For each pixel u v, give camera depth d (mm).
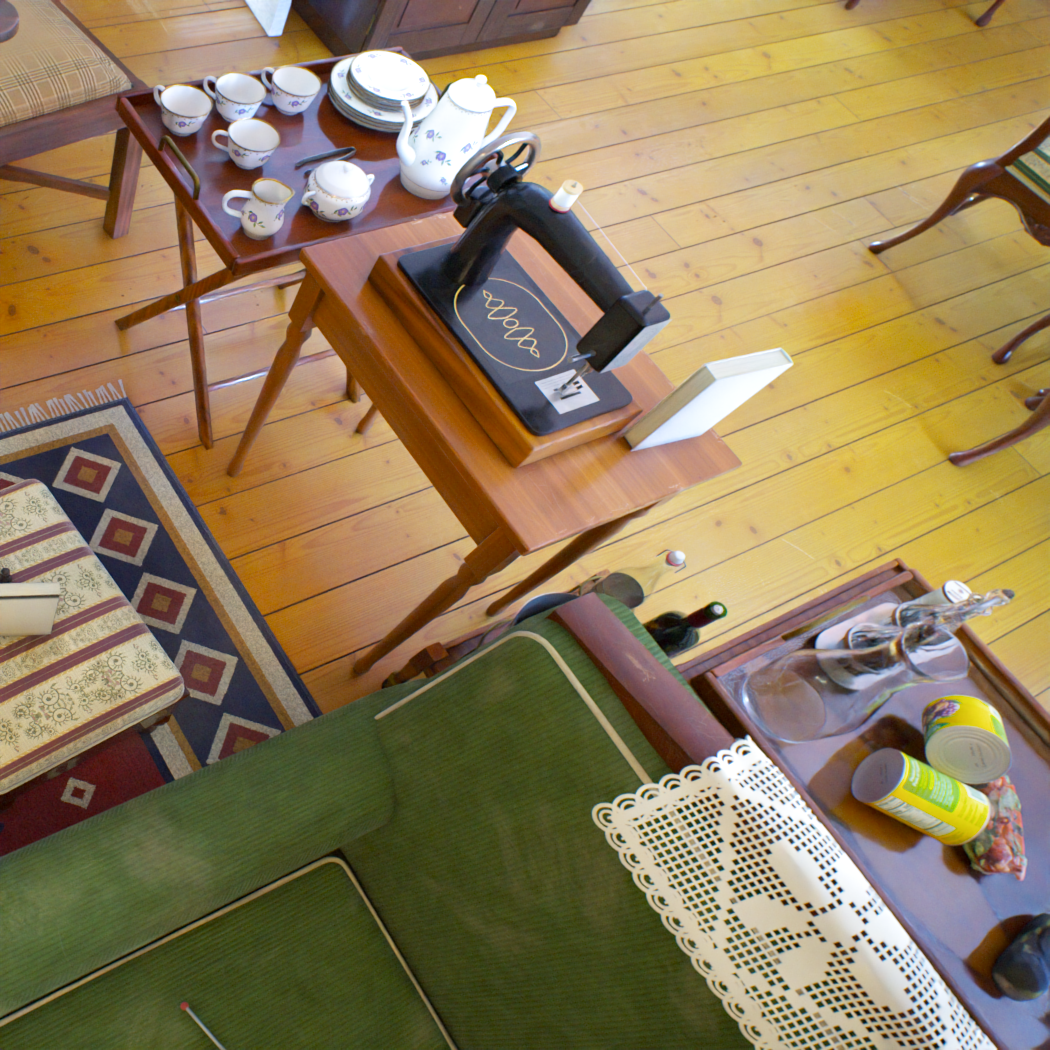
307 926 1257
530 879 1038
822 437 2465
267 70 1703
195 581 1958
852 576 2262
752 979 862
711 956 880
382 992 1232
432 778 1130
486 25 2871
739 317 2631
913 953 837
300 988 1217
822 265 2800
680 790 910
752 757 907
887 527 2355
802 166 3019
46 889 1064
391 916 1280
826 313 2700
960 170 3158
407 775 1172
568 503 1329
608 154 2881
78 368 2176
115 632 1505
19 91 1883
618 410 1350
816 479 2391
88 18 2776
